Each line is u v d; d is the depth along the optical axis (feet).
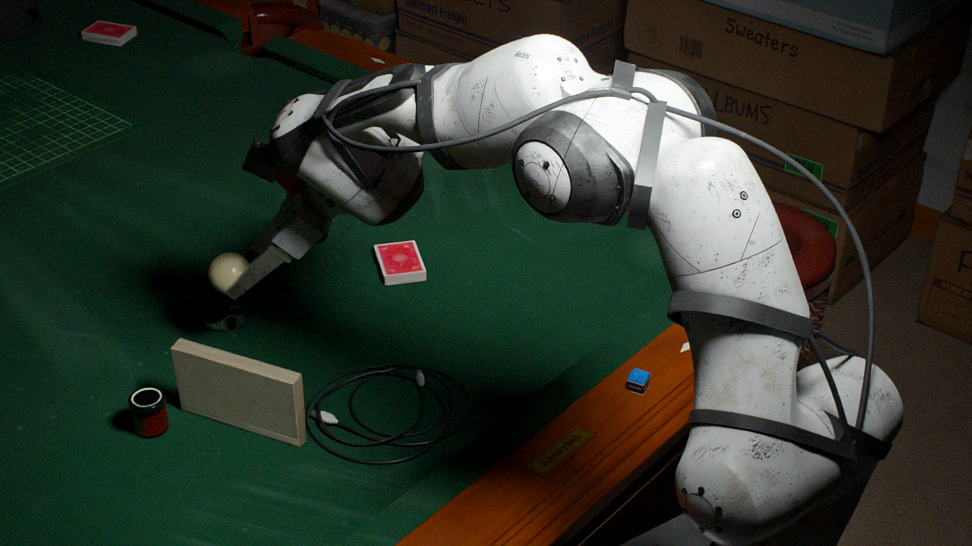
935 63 10.170
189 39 8.929
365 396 5.864
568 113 3.938
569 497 5.206
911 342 10.405
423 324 6.312
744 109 10.536
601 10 12.099
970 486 9.065
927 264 11.322
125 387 5.891
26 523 5.194
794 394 3.870
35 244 6.832
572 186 3.876
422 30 12.746
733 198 3.820
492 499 5.152
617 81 4.070
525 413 5.578
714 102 10.700
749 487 3.773
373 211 5.045
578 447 5.404
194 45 8.852
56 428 5.658
